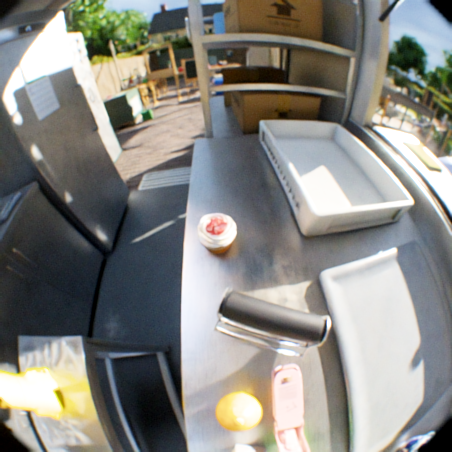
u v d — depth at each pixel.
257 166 0.467
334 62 0.473
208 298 0.268
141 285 1.190
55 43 0.396
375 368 0.149
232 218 0.364
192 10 0.256
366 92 0.378
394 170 0.363
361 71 0.361
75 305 0.853
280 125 0.516
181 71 4.522
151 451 0.404
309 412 0.138
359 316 0.210
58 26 0.318
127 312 1.062
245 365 0.201
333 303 0.228
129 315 1.049
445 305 0.161
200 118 3.074
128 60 4.444
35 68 0.363
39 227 0.673
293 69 0.839
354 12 0.193
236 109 0.712
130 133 3.059
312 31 0.331
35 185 0.630
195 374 0.195
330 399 0.144
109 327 0.985
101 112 1.833
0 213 0.455
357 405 0.116
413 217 0.311
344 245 0.302
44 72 0.444
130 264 1.301
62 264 0.823
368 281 0.242
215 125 0.734
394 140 0.400
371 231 0.313
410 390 0.089
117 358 0.849
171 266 1.276
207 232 0.296
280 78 0.754
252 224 0.351
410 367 0.120
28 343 0.275
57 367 0.256
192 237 0.343
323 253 0.298
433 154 2.358
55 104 0.634
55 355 0.279
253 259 0.305
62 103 0.692
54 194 0.765
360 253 0.286
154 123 3.211
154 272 1.251
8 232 0.443
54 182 0.741
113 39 7.985
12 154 0.481
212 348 0.220
